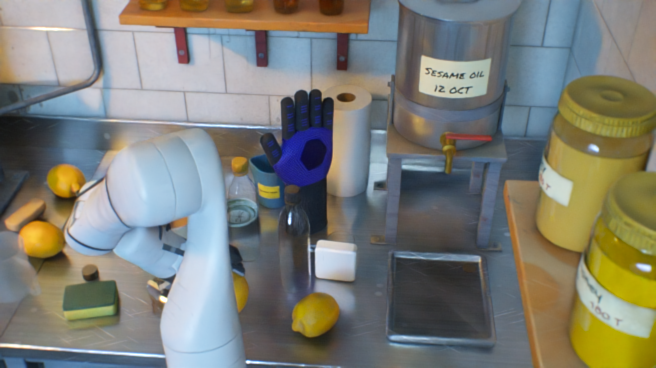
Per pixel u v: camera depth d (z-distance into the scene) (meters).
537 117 1.731
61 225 1.636
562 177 0.681
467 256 1.536
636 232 0.522
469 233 1.617
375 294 1.468
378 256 1.557
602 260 0.554
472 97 1.373
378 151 1.805
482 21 1.278
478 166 1.680
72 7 1.664
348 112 1.587
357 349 1.356
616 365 0.584
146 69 1.741
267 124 1.803
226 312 0.848
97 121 1.820
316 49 1.675
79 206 1.052
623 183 0.560
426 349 1.357
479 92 1.371
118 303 1.447
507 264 1.538
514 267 1.531
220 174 0.801
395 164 1.464
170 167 0.768
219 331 0.845
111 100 1.799
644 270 0.538
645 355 0.570
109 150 1.870
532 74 1.668
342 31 1.424
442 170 1.804
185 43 1.677
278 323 1.407
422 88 1.381
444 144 1.390
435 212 1.675
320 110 1.470
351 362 1.332
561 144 0.673
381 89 1.721
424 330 1.388
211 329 0.839
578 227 0.699
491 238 1.604
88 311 1.406
